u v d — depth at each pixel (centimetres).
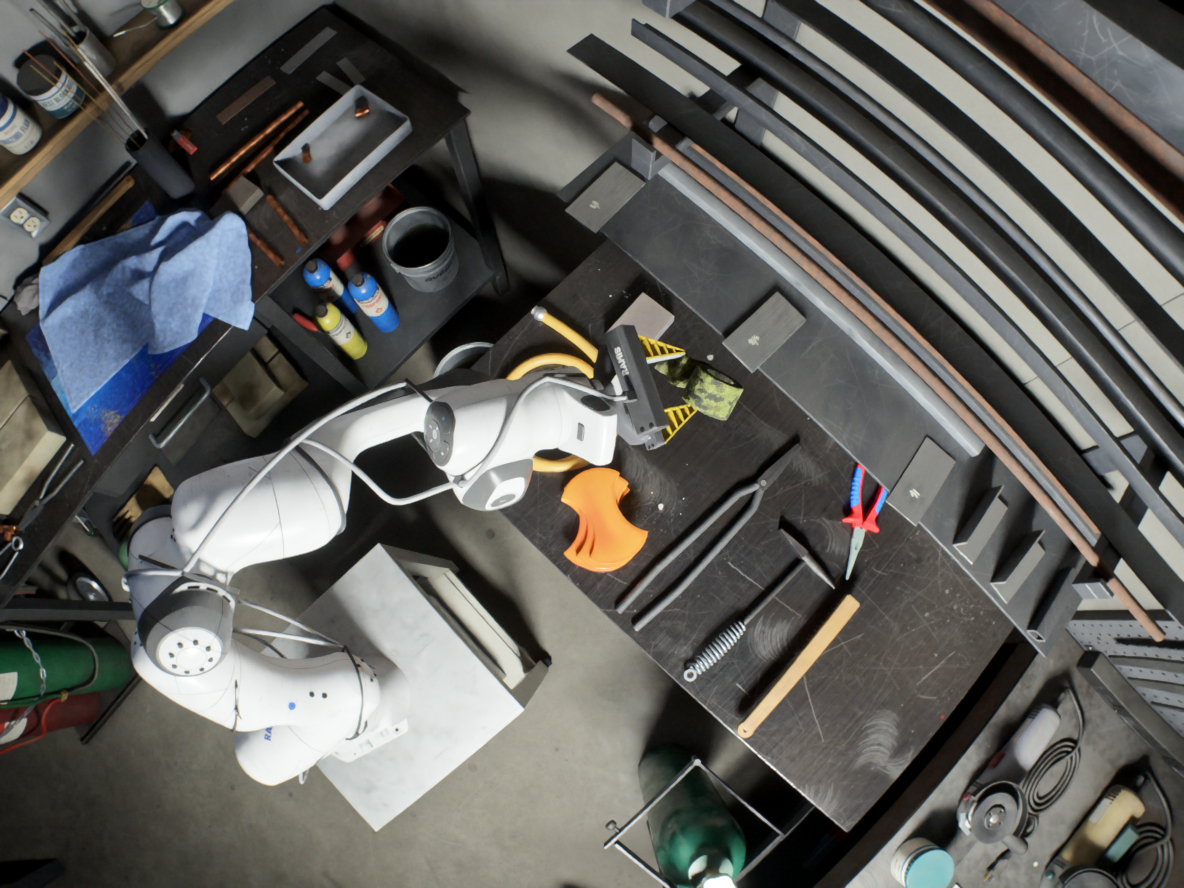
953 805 97.1
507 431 72.8
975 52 38.0
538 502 114.1
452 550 202.0
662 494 114.1
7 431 111.6
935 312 59.5
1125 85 34.6
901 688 106.6
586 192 87.7
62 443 117.0
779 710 106.5
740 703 106.9
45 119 100.8
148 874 179.0
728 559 111.8
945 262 58.4
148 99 122.0
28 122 96.5
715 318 84.2
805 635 109.0
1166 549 69.8
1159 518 55.0
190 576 60.7
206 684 70.6
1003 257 58.4
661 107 64.2
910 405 81.7
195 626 60.3
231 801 185.4
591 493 109.3
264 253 123.6
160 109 126.6
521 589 199.5
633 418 79.5
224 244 122.2
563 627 197.2
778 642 108.9
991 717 100.4
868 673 107.4
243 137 130.8
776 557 111.7
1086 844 89.7
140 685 193.0
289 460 69.0
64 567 201.2
